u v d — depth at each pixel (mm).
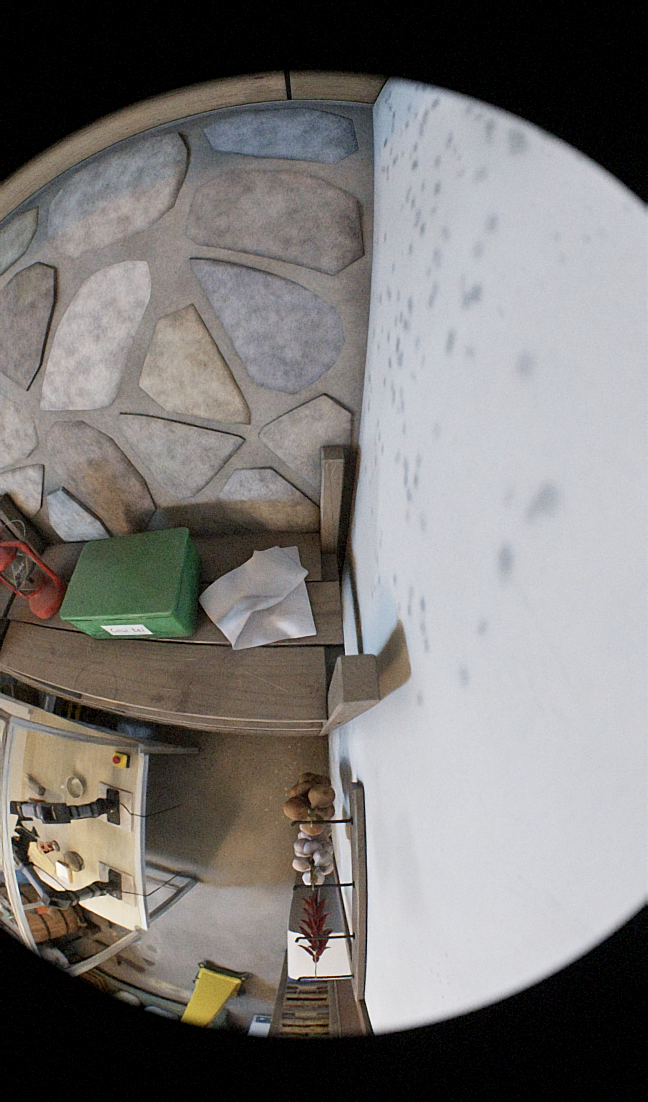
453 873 85
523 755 75
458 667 142
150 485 500
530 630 86
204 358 317
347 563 652
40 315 188
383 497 311
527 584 90
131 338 275
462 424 130
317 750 1683
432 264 110
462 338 110
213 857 1133
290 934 431
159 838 1168
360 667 223
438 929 61
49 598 450
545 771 60
